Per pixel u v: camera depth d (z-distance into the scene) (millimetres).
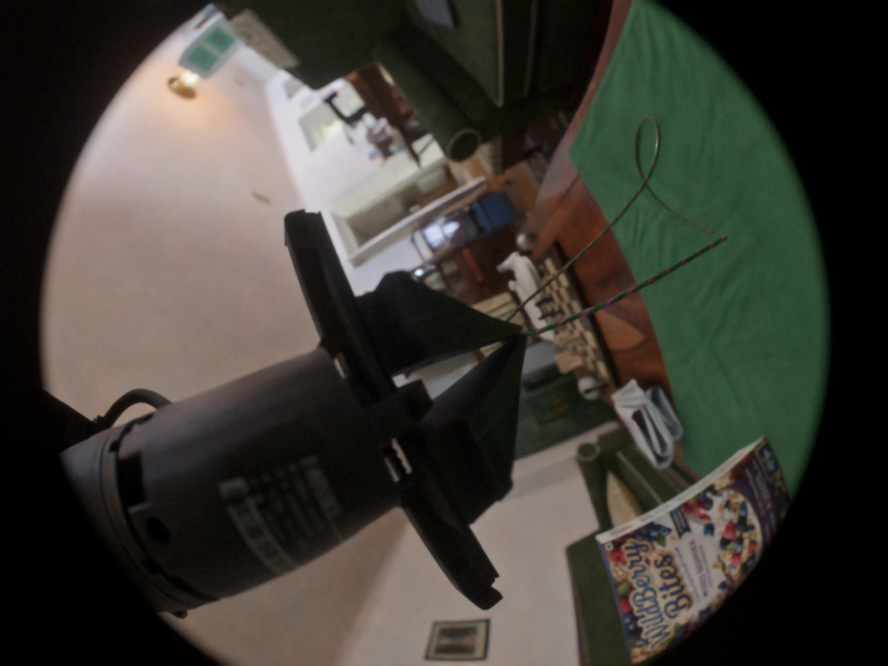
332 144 3107
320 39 494
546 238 528
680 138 111
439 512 64
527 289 366
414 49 561
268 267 2164
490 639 795
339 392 52
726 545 76
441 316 70
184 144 1375
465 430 63
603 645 416
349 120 1279
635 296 294
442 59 550
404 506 68
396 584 1464
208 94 1702
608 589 691
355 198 3248
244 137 2347
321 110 3269
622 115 152
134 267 898
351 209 3449
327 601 1069
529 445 2108
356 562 1487
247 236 2011
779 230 61
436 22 362
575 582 862
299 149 3236
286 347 2003
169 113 1137
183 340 1146
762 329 102
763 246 81
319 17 398
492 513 1910
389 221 5486
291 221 86
